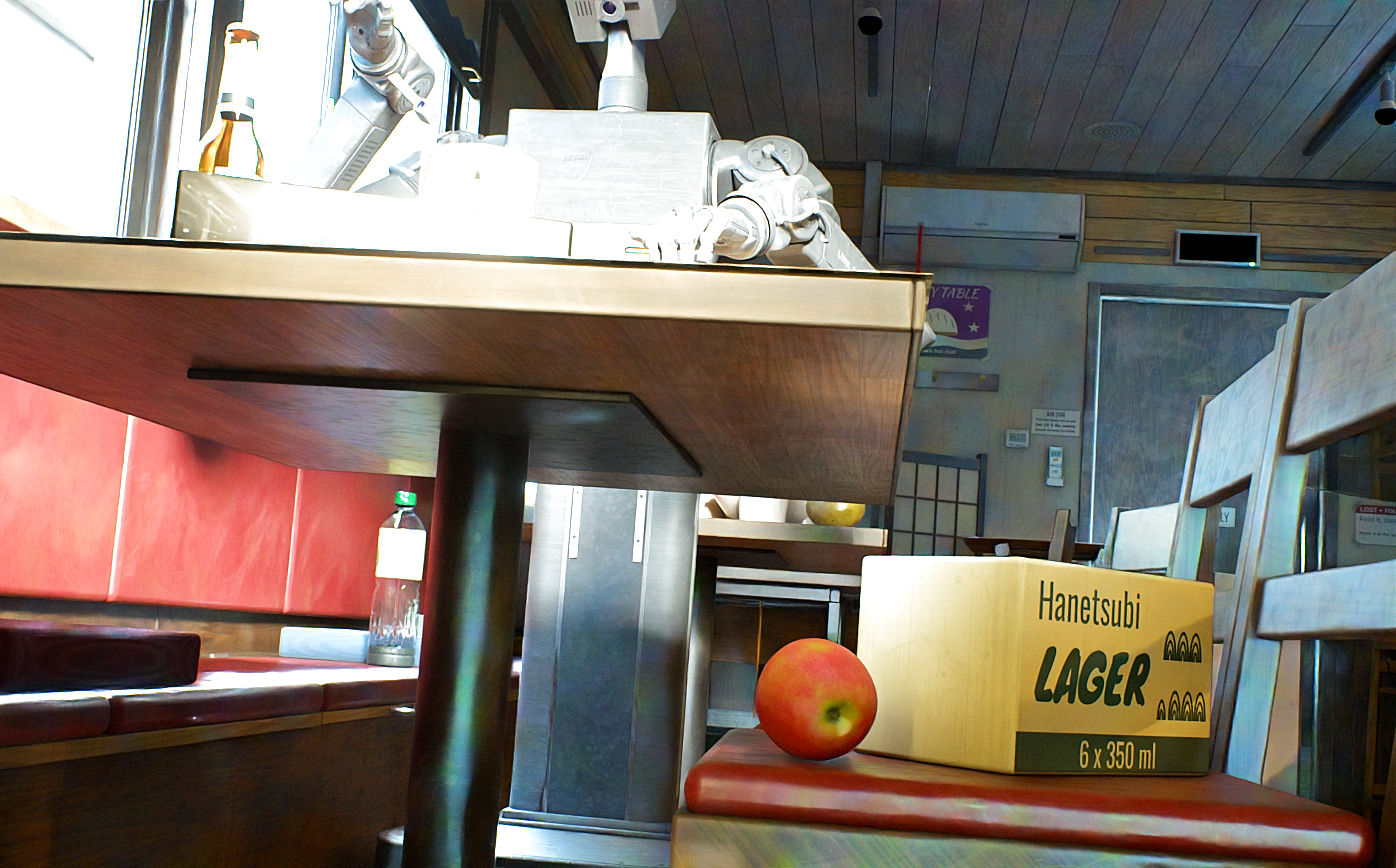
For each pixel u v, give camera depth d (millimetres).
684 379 1035
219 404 1341
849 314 831
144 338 1030
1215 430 1604
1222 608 1404
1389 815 850
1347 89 5483
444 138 2131
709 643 3016
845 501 1799
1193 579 1674
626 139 2064
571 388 1109
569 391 1110
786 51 5513
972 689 962
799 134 6395
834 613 4202
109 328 1001
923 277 834
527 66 4698
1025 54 5381
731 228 1512
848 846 850
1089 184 6606
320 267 867
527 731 2177
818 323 833
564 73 5303
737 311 838
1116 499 6495
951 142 6356
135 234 2435
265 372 1139
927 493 6338
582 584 2189
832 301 833
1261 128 5933
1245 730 1200
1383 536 6299
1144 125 5994
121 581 2256
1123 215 6575
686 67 5739
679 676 2173
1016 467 6495
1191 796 877
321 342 995
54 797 1297
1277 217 6505
